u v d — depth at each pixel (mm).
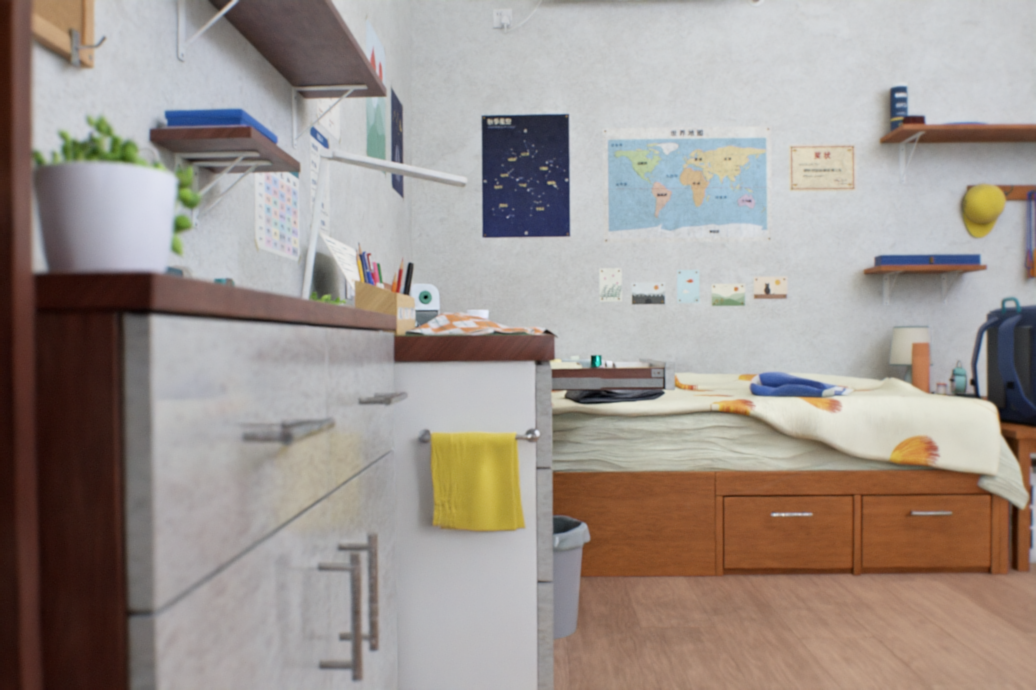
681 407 2757
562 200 3963
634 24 3946
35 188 553
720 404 2757
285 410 739
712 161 3936
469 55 3975
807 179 3921
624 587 2625
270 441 634
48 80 1047
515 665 1309
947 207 3900
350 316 973
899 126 3803
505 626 1309
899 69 3903
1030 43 3880
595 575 2749
